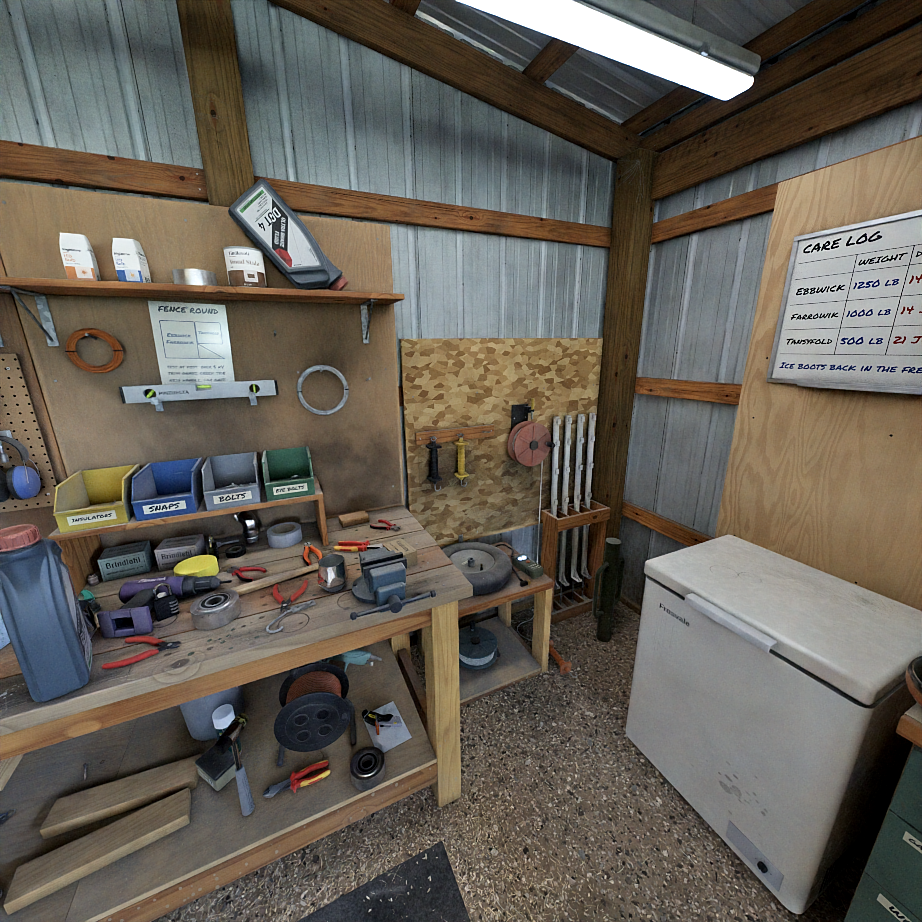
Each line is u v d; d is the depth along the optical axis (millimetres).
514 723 1727
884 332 1191
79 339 1187
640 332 2131
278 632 992
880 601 1169
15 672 878
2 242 1075
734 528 1678
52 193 1091
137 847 1106
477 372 1916
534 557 2453
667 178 1855
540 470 2228
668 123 1914
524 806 1415
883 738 1008
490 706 1810
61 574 795
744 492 1623
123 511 1144
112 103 1230
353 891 1197
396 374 1616
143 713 909
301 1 1328
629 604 2462
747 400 1569
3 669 887
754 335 1517
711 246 1789
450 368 1852
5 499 1147
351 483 1647
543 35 1531
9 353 1132
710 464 1921
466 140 1694
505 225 1815
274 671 1019
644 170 1892
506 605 2243
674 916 1138
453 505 2043
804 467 1425
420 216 1651
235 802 1221
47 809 1210
